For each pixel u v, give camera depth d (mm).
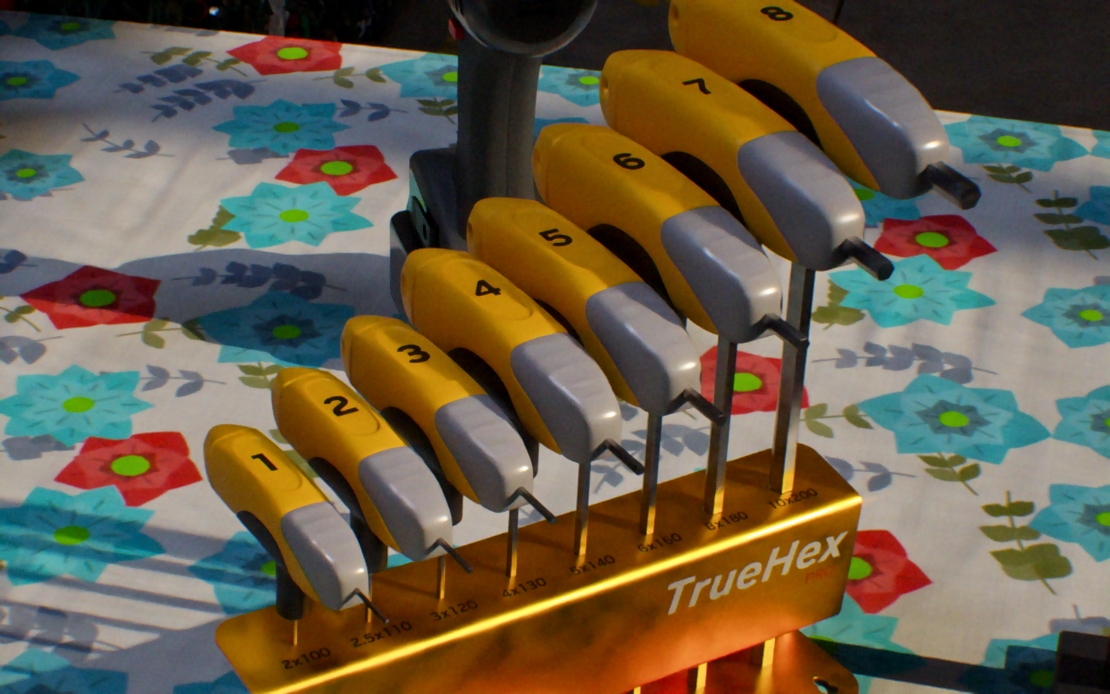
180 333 1383
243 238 1475
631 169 1013
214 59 1683
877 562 1215
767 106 1019
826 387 1349
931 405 1335
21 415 1310
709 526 1078
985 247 1483
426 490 953
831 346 1384
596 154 1022
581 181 1022
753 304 960
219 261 1451
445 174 1347
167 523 1232
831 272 1454
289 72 1667
